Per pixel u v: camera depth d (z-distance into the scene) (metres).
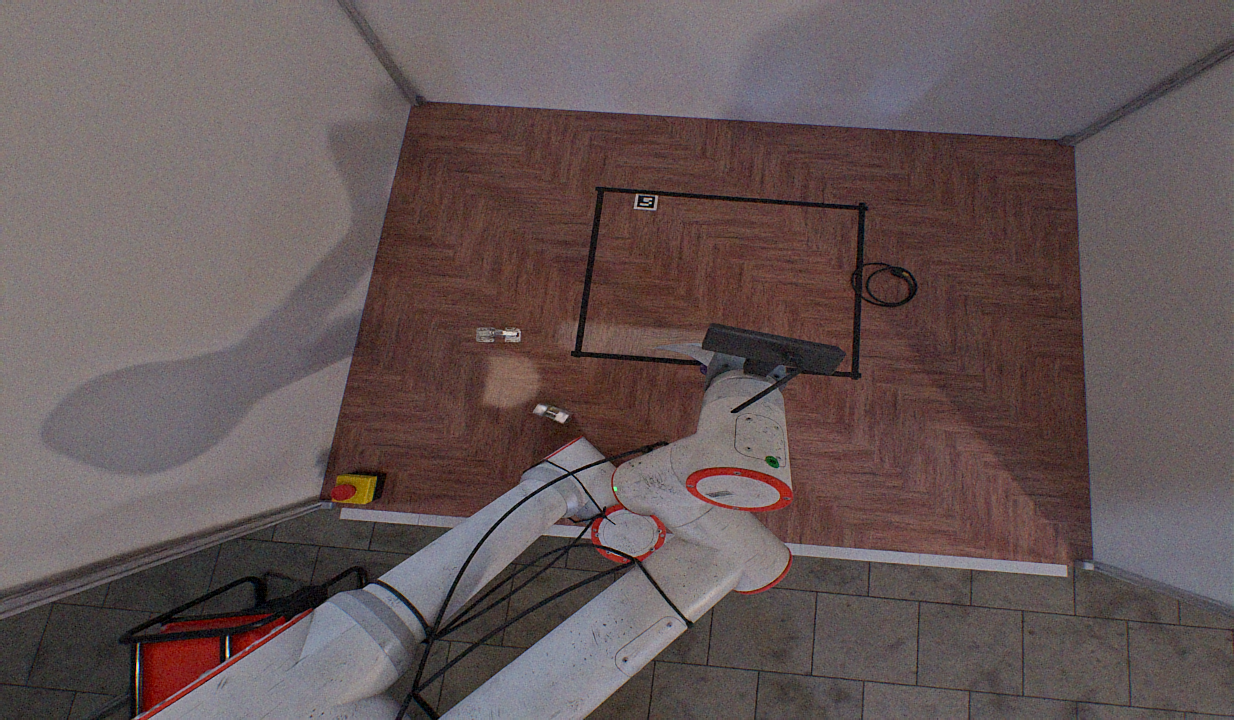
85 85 0.393
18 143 0.356
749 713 1.381
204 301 0.527
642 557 0.562
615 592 0.338
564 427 0.799
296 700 0.266
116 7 0.408
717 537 0.339
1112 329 0.771
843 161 0.883
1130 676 1.390
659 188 0.876
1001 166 0.878
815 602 1.433
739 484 0.274
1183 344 0.669
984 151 0.884
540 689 0.290
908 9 0.633
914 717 1.376
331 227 0.725
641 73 0.792
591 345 0.824
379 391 0.813
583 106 0.892
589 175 0.882
